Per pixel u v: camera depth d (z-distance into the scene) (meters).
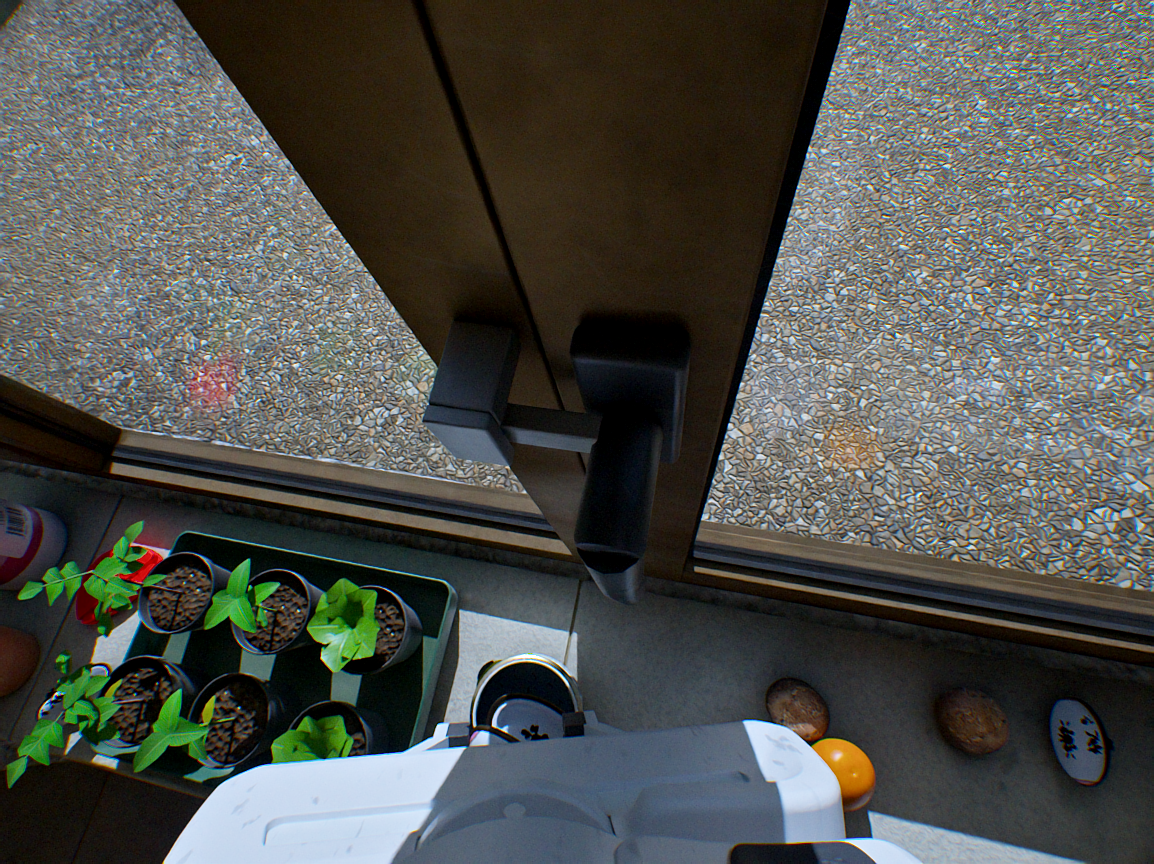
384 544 0.602
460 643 0.556
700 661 0.524
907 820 0.463
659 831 0.156
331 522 0.642
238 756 0.485
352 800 0.187
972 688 0.466
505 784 0.165
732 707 0.507
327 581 0.591
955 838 0.455
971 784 0.466
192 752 0.441
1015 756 0.469
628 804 0.181
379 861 0.156
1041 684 0.484
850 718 0.493
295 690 0.556
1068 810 0.452
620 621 0.545
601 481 0.158
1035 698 0.481
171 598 0.542
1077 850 0.443
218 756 0.489
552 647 0.544
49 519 0.638
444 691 0.542
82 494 0.669
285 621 0.523
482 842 0.119
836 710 0.496
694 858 0.123
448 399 0.159
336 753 0.453
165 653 0.585
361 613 0.490
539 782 0.166
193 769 0.527
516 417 0.171
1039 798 0.457
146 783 1.426
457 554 0.610
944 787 0.468
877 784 0.474
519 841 0.118
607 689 0.525
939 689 0.492
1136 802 0.449
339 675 0.556
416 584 0.574
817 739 0.491
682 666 0.524
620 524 0.152
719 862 0.123
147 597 0.548
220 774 0.528
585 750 0.212
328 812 0.182
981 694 0.460
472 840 0.120
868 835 0.463
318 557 0.568
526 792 0.162
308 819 0.181
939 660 0.500
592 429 0.166
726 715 0.506
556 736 0.282
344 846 0.163
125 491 0.690
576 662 0.537
